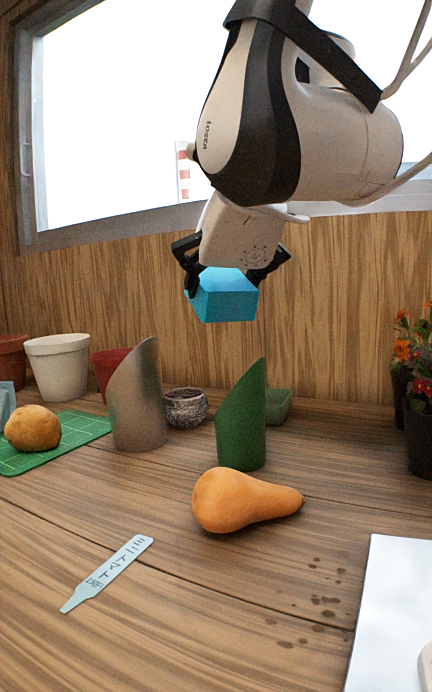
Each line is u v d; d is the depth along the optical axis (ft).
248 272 1.903
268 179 0.867
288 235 2.477
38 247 3.736
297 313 2.565
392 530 1.235
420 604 0.850
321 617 0.917
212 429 2.206
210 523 1.212
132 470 1.773
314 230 2.392
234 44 0.799
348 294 2.383
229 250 1.611
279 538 1.256
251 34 0.749
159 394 1.984
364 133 0.913
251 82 0.770
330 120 0.859
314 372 2.597
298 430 2.124
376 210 2.264
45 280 3.658
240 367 2.852
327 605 0.955
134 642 0.865
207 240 1.561
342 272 2.370
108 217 3.324
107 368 2.537
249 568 1.125
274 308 2.633
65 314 3.615
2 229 3.848
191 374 3.069
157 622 0.930
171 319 3.047
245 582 1.067
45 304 3.729
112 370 2.539
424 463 1.498
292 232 2.461
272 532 1.290
